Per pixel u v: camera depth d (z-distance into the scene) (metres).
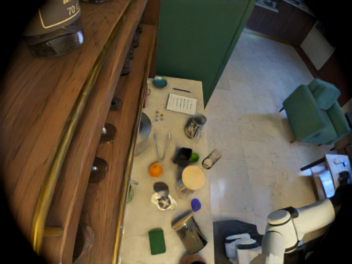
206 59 1.135
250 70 3.002
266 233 0.479
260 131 2.257
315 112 1.811
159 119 0.980
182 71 1.234
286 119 2.477
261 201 1.738
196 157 0.829
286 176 1.948
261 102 2.578
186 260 0.587
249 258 0.836
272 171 1.955
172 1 0.818
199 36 0.991
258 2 3.276
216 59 1.131
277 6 3.292
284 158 2.084
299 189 1.878
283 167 2.010
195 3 0.823
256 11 3.389
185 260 0.589
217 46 1.044
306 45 3.794
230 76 2.795
